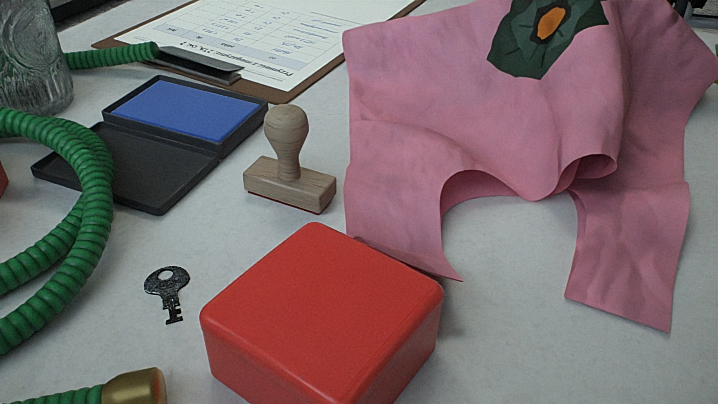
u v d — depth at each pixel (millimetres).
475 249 377
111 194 365
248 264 362
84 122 485
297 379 247
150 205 390
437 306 285
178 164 437
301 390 246
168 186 416
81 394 268
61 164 433
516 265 366
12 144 457
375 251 306
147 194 408
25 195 409
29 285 345
